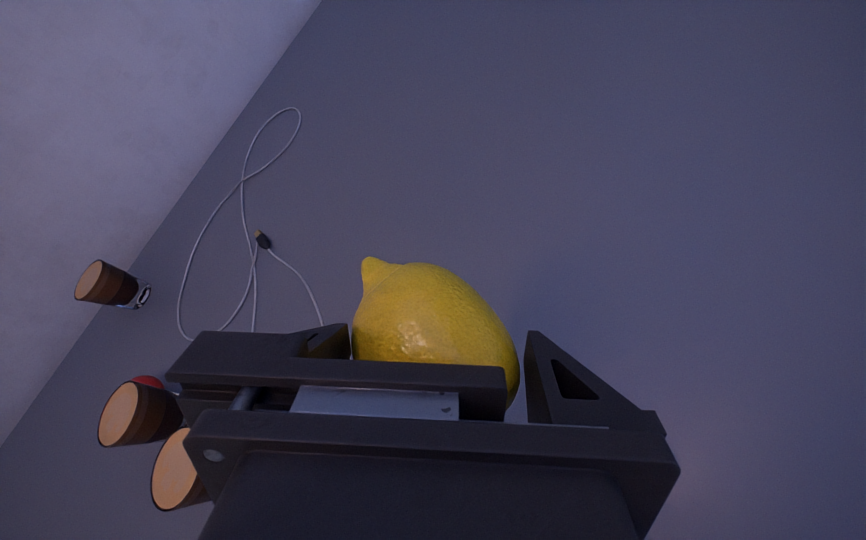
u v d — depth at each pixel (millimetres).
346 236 494
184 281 630
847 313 245
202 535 71
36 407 692
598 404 120
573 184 373
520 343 334
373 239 470
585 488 77
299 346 108
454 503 75
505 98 463
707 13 382
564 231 358
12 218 660
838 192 273
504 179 414
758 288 272
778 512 224
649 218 327
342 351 150
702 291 287
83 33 644
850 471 218
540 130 419
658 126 357
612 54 416
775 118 313
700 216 309
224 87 820
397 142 524
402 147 515
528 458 80
